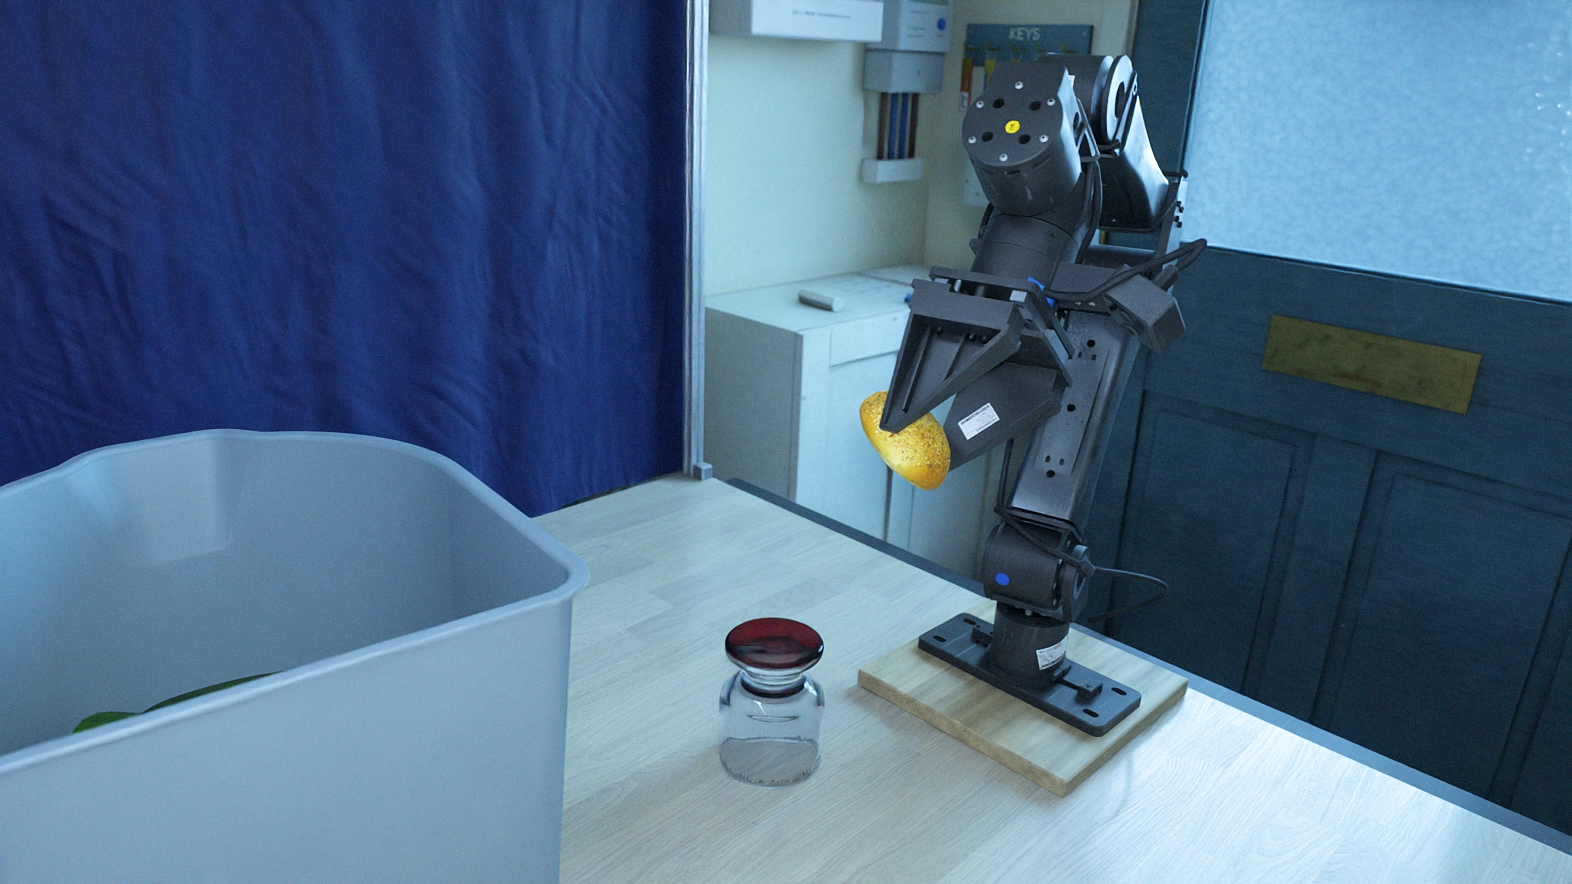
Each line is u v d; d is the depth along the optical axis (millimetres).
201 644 733
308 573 748
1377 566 1646
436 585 716
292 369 998
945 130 2037
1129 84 713
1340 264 1592
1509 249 1440
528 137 1098
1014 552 850
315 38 926
